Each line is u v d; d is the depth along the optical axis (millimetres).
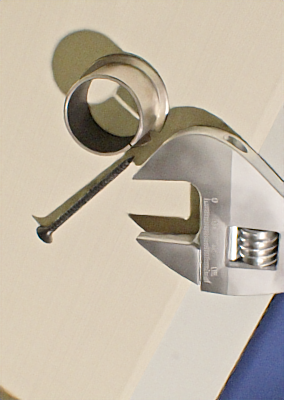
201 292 309
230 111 279
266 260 284
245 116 278
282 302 299
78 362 336
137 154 296
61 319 331
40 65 294
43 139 304
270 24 264
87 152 301
